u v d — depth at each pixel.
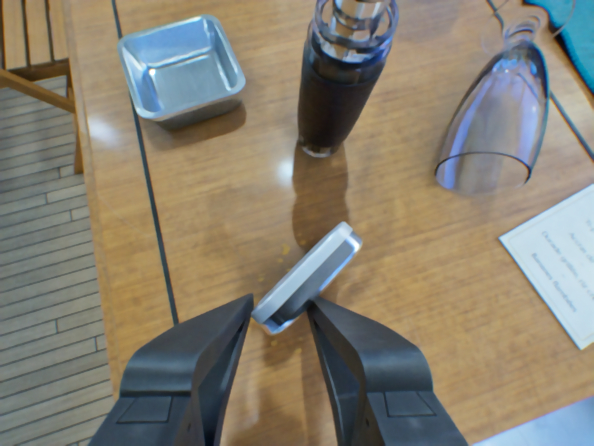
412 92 0.229
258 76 0.229
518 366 0.175
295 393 0.167
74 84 0.261
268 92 0.225
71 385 0.804
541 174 0.212
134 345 0.172
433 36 0.247
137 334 0.173
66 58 0.588
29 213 0.939
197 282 0.183
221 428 0.086
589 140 0.222
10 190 0.960
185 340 0.072
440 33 0.248
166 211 0.196
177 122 0.201
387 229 0.197
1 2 0.633
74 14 0.242
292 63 0.234
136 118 0.214
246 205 0.198
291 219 0.197
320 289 0.109
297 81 0.229
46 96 0.617
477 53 0.243
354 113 0.151
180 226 0.193
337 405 0.085
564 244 0.196
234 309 0.104
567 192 0.209
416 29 0.248
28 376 0.807
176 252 0.188
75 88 0.259
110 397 0.799
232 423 0.162
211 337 0.075
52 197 0.957
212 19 0.206
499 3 0.260
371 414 0.057
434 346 0.176
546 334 0.180
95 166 0.203
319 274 0.110
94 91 0.221
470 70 0.237
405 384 0.061
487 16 0.255
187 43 0.218
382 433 0.052
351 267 0.189
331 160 0.210
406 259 0.191
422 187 0.206
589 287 0.188
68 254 0.906
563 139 0.221
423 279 0.188
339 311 0.100
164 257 0.186
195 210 0.196
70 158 0.998
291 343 0.174
